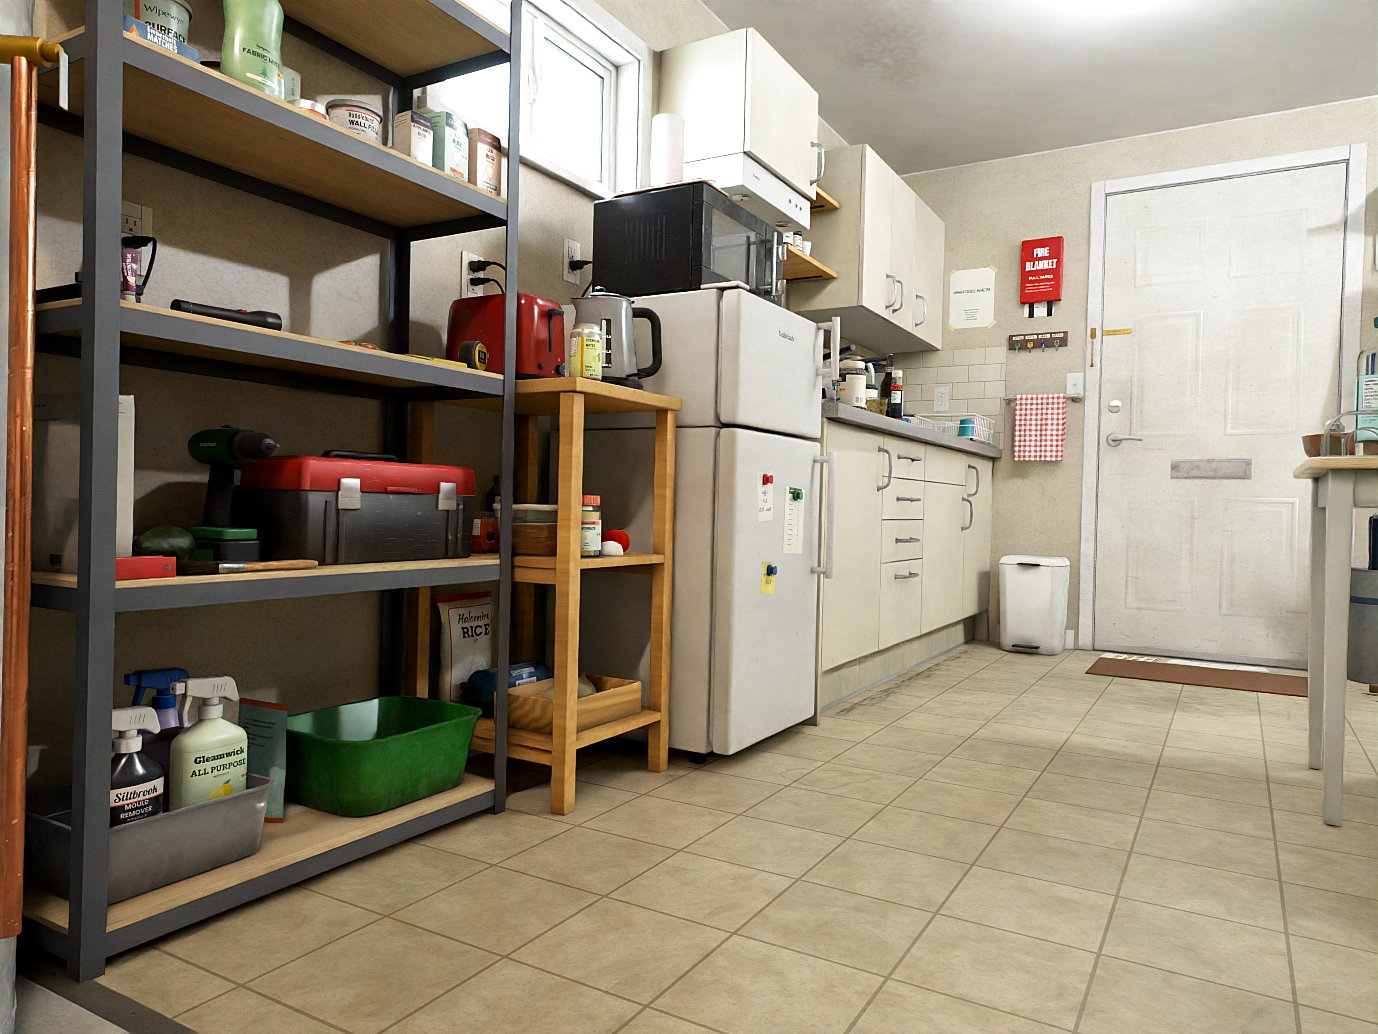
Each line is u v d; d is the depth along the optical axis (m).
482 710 2.019
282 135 1.492
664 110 2.873
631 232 2.298
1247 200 3.905
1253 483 3.886
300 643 1.823
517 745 1.886
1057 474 4.270
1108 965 1.274
